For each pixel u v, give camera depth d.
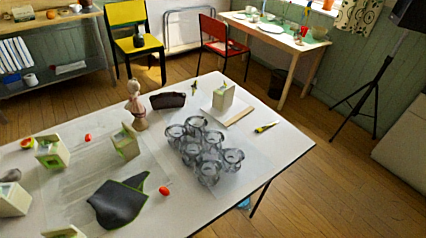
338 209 1.481
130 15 2.065
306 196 1.553
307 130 2.101
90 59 2.485
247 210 1.450
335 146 1.962
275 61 2.748
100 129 0.901
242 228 1.353
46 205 0.630
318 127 2.148
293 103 2.424
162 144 0.867
